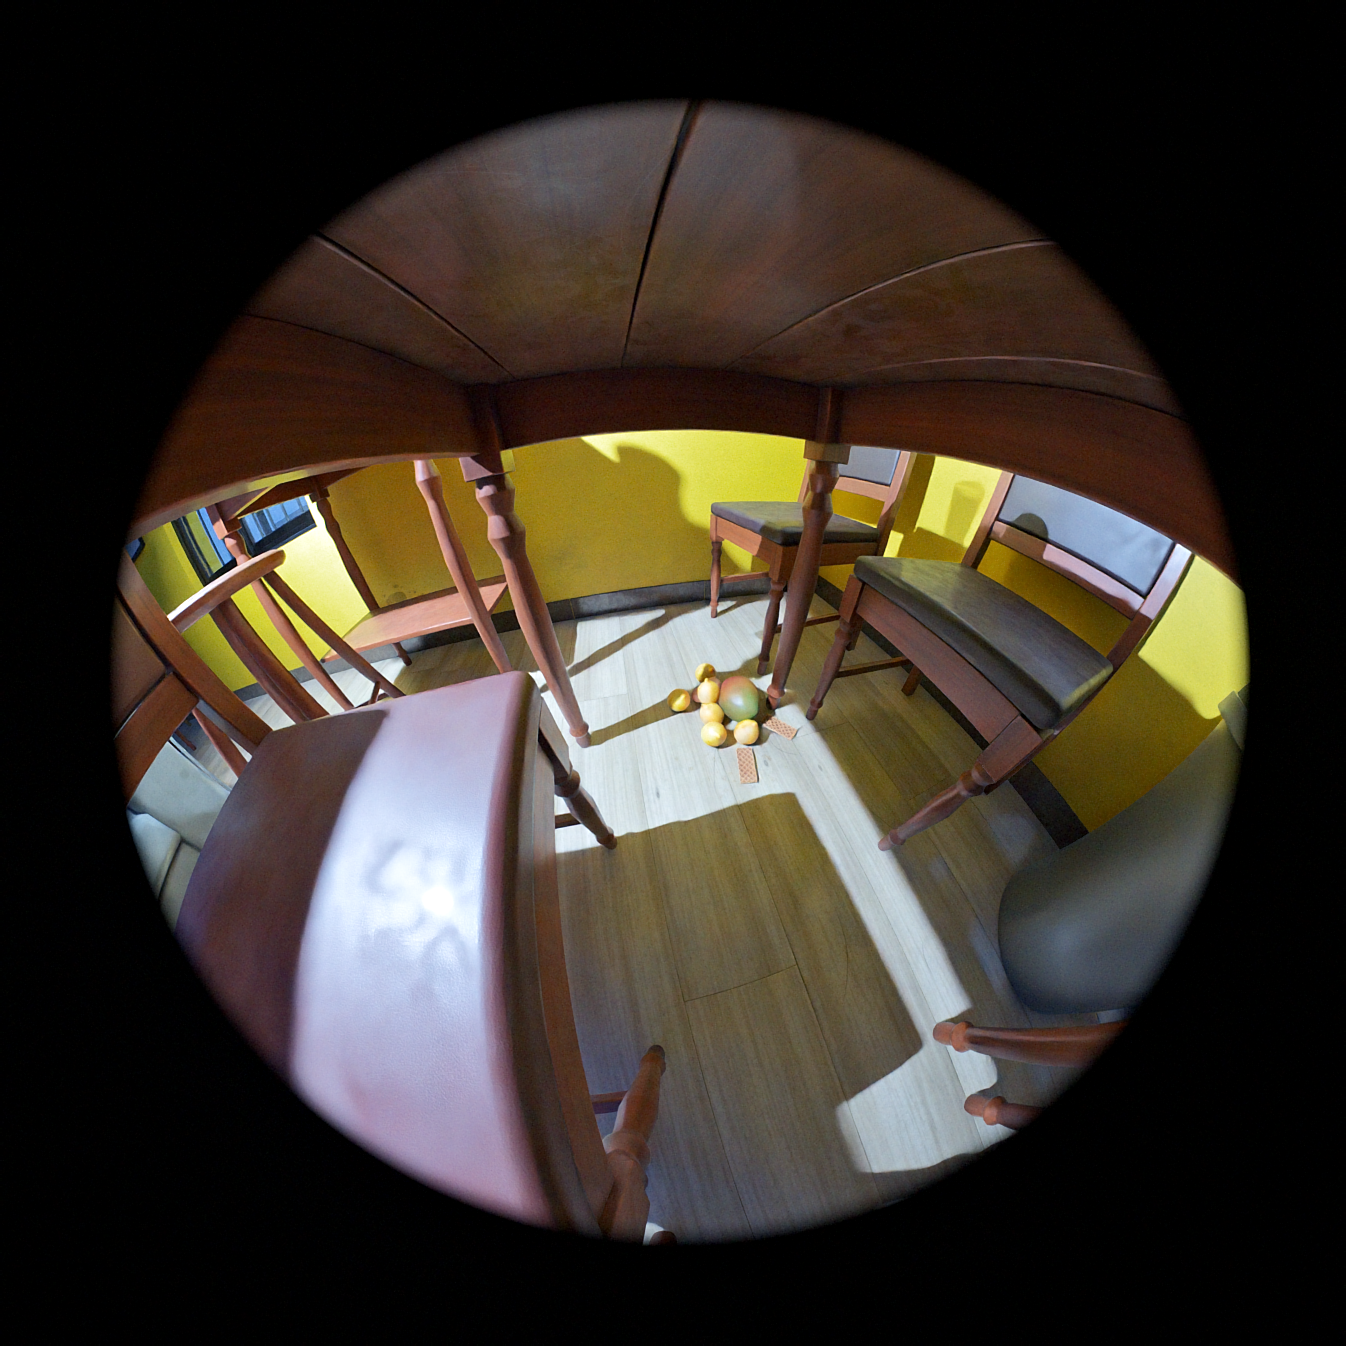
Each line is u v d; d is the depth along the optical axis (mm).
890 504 629
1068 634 267
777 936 375
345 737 159
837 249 54
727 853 499
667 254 73
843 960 327
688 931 393
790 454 930
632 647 1021
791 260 70
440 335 99
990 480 444
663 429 322
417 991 58
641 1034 263
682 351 217
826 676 633
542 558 997
